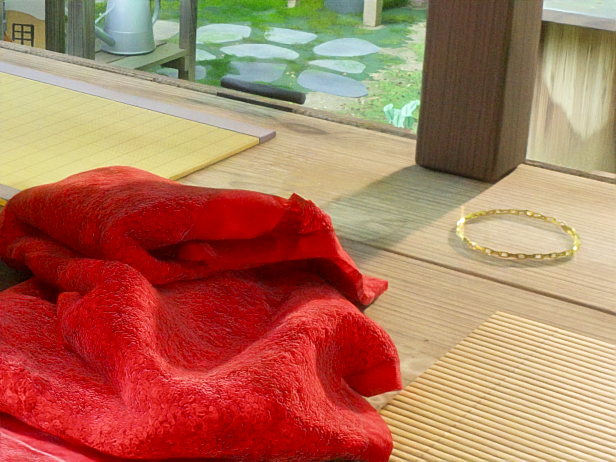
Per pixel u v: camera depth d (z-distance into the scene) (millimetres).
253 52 4196
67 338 543
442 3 773
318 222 589
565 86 2746
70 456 504
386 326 616
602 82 2704
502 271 671
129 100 928
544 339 594
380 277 666
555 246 699
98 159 817
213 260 593
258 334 577
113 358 516
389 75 3965
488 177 781
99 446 498
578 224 727
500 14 753
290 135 870
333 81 3892
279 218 591
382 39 4332
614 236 711
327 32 4396
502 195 768
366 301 628
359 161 823
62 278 584
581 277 664
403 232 719
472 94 775
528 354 581
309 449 492
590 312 628
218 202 591
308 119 901
